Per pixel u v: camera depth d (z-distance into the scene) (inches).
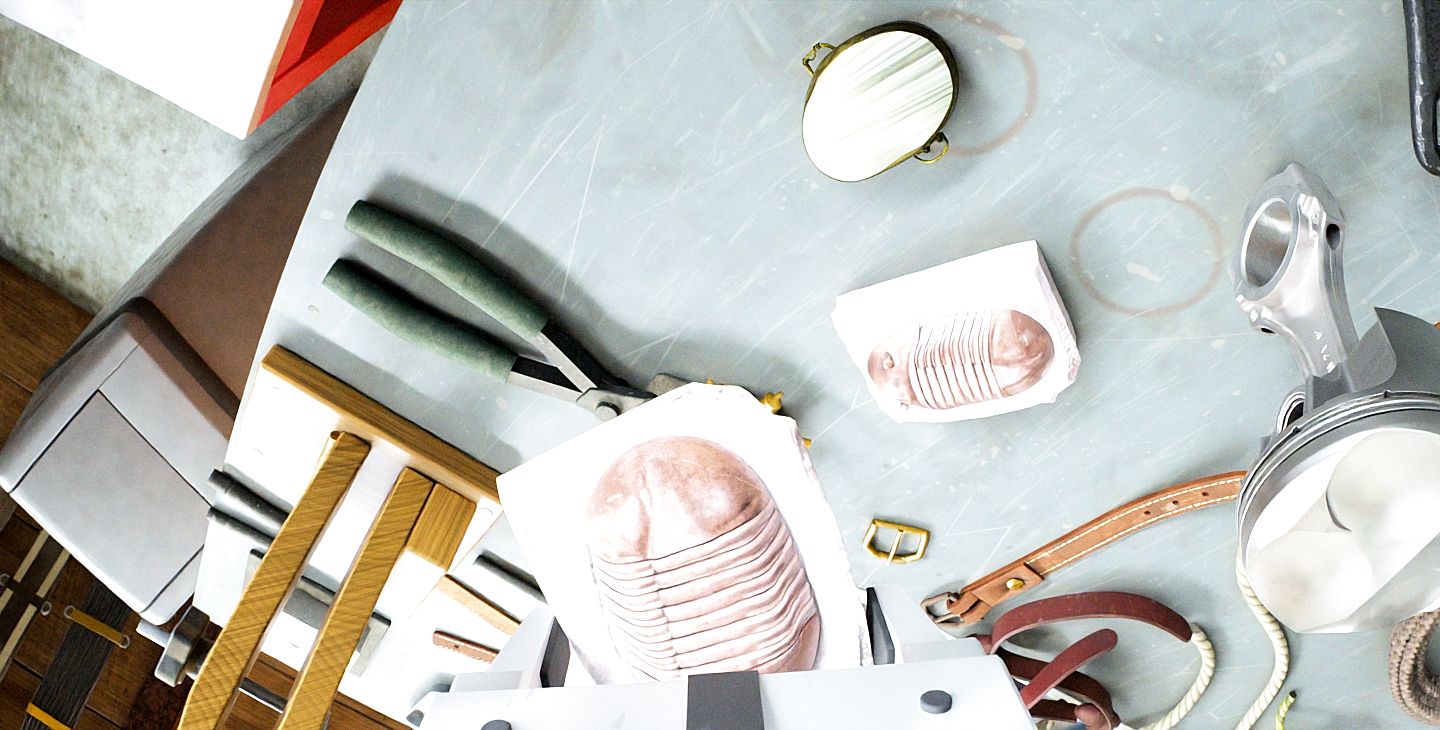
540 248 15.69
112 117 53.21
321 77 50.60
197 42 15.91
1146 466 17.18
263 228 43.76
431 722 6.85
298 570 17.44
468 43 12.46
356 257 16.37
